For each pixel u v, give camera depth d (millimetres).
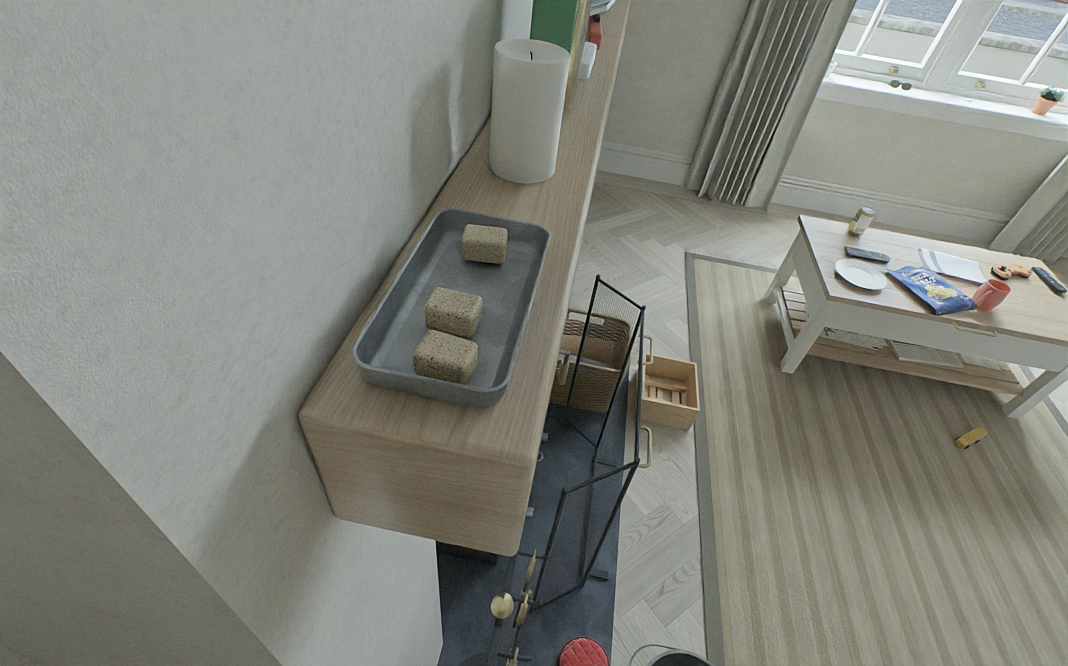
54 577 307
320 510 383
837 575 1588
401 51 363
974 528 1762
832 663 1408
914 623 1510
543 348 371
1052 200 2881
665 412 1885
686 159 3239
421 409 321
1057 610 1588
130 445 194
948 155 2979
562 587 1465
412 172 432
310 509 365
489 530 370
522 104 483
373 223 374
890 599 1553
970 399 2216
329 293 328
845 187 3193
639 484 1742
